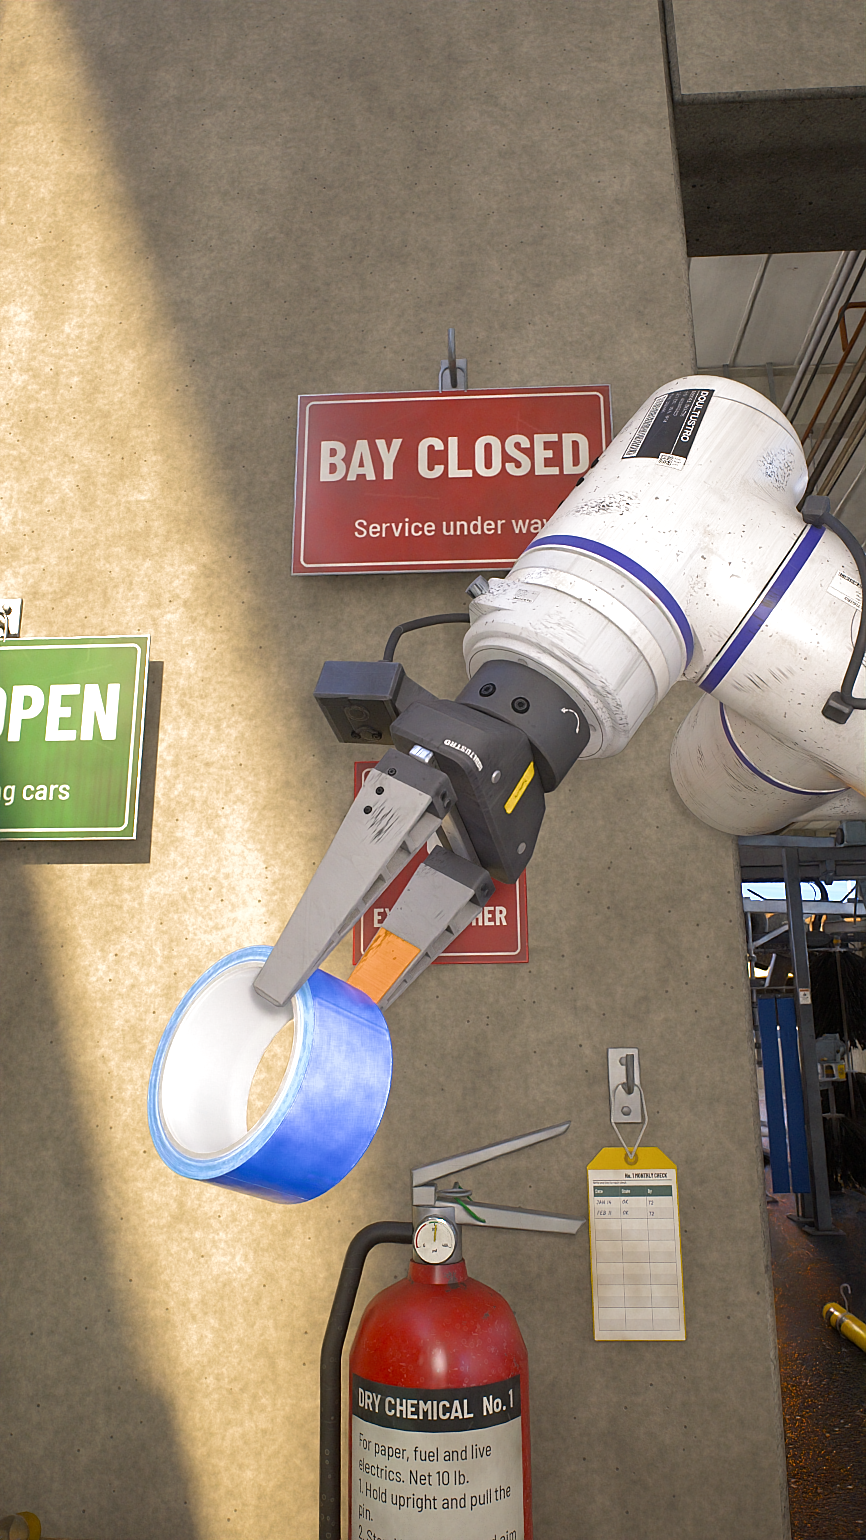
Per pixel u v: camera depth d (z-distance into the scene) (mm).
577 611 477
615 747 506
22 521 1036
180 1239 859
